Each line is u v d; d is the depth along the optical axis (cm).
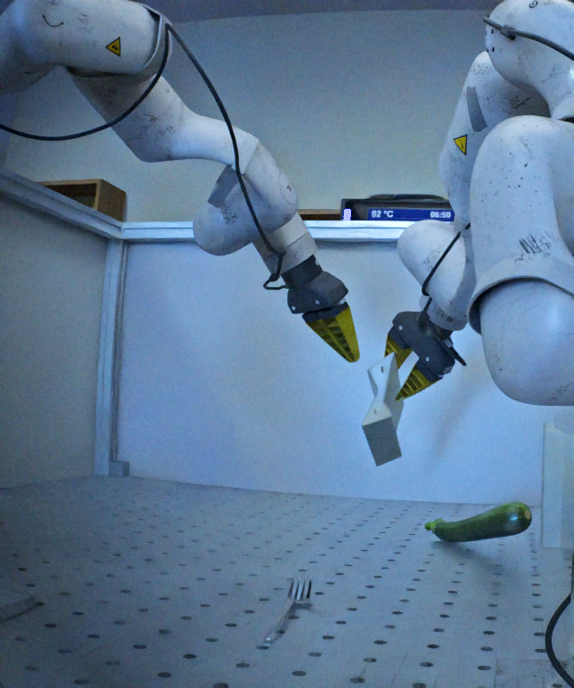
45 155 272.4
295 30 275.2
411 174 266.6
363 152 268.1
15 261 128.1
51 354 141.8
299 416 161.7
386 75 271.7
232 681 51.6
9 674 43.8
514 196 45.8
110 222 159.4
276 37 275.1
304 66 273.1
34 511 105.8
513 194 45.9
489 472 158.3
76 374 151.9
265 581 83.5
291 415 161.8
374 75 271.8
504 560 103.0
